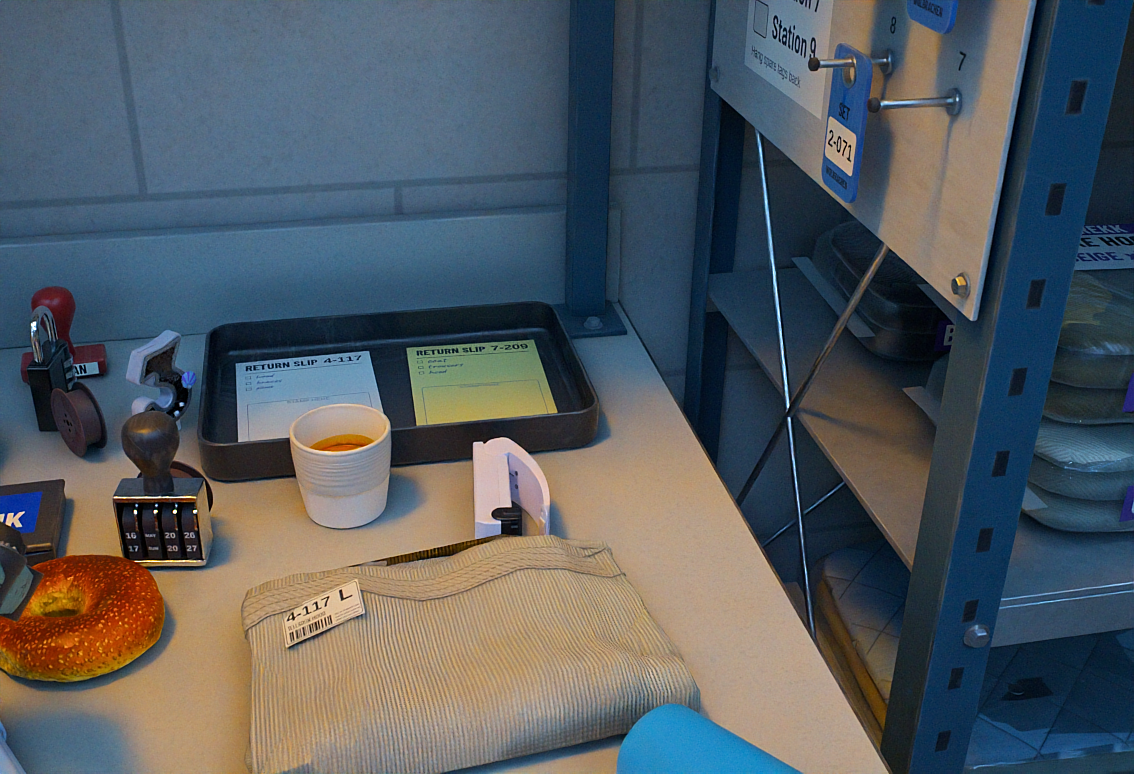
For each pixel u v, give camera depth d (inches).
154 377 34.91
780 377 38.19
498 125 41.49
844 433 35.34
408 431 34.32
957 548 27.67
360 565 29.11
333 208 41.62
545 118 41.71
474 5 39.53
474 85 40.70
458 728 24.60
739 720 26.45
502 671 25.57
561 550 29.38
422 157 41.45
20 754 25.26
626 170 43.17
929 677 29.38
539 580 28.23
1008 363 25.60
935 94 26.05
